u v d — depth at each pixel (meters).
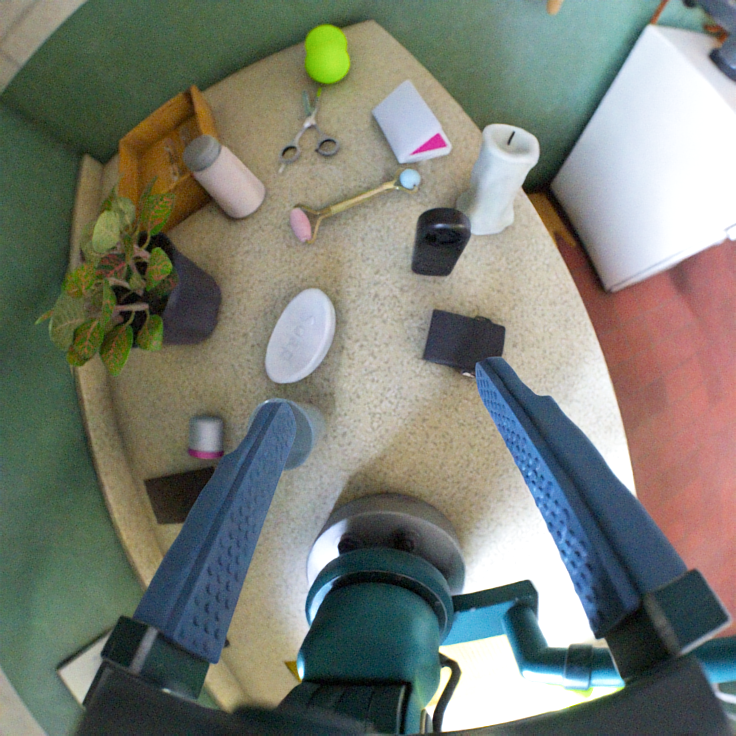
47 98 0.223
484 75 0.504
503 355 0.270
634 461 0.972
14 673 0.081
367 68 0.318
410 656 0.113
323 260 0.305
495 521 0.259
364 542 0.233
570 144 0.831
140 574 0.271
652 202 0.599
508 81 0.526
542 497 0.061
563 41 0.387
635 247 0.758
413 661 0.110
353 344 0.294
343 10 0.306
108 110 0.314
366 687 0.095
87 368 0.318
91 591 0.206
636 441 0.978
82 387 0.302
